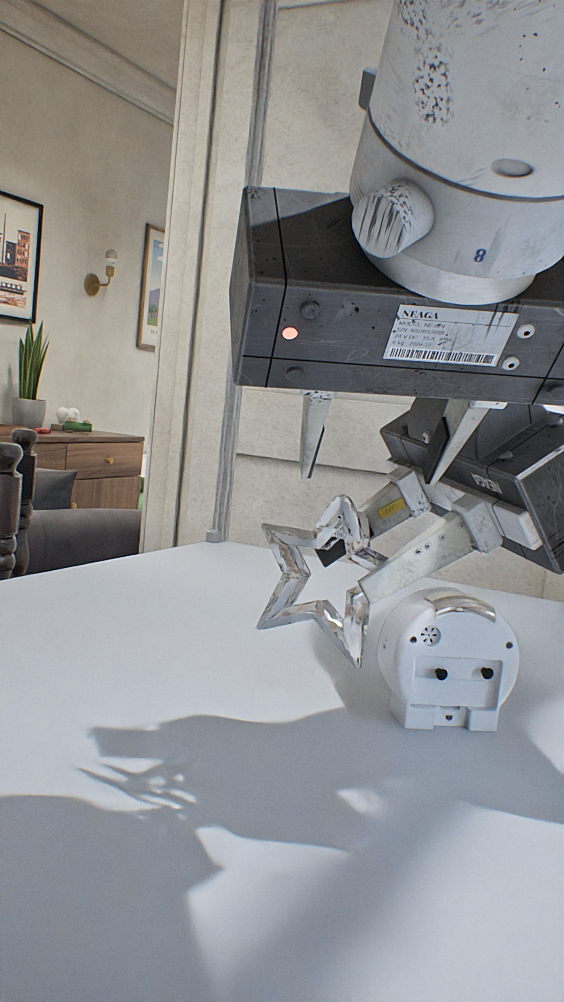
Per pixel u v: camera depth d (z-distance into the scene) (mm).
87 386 4695
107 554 2281
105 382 4823
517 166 254
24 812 500
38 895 422
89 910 414
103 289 4703
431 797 570
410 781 591
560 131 244
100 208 4594
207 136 2191
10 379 4192
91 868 450
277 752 618
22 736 603
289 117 2056
